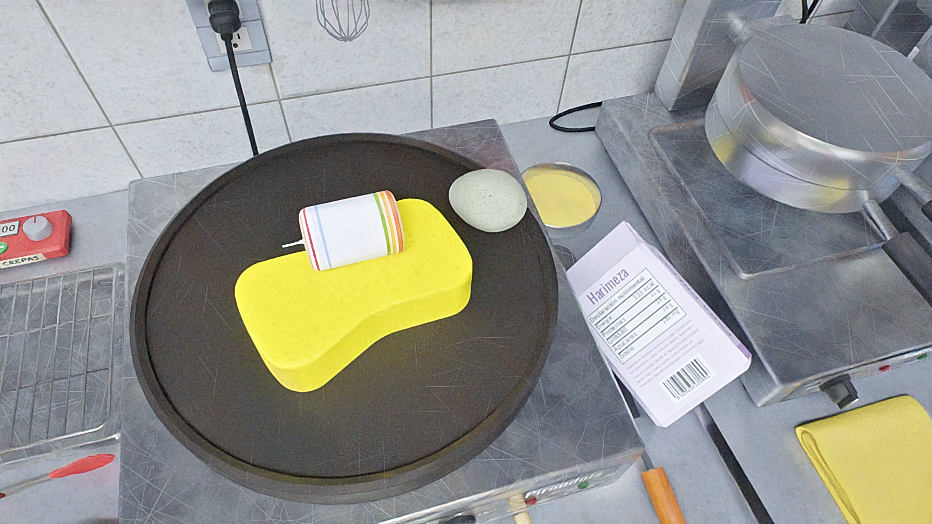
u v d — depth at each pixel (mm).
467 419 478
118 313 688
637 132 788
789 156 567
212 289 537
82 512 569
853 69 606
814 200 589
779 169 582
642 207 778
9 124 685
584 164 855
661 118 805
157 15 633
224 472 443
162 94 709
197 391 483
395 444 464
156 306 525
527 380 489
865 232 701
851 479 596
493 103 869
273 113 775
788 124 557
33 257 715
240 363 498
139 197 630
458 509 475
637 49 863
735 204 718
